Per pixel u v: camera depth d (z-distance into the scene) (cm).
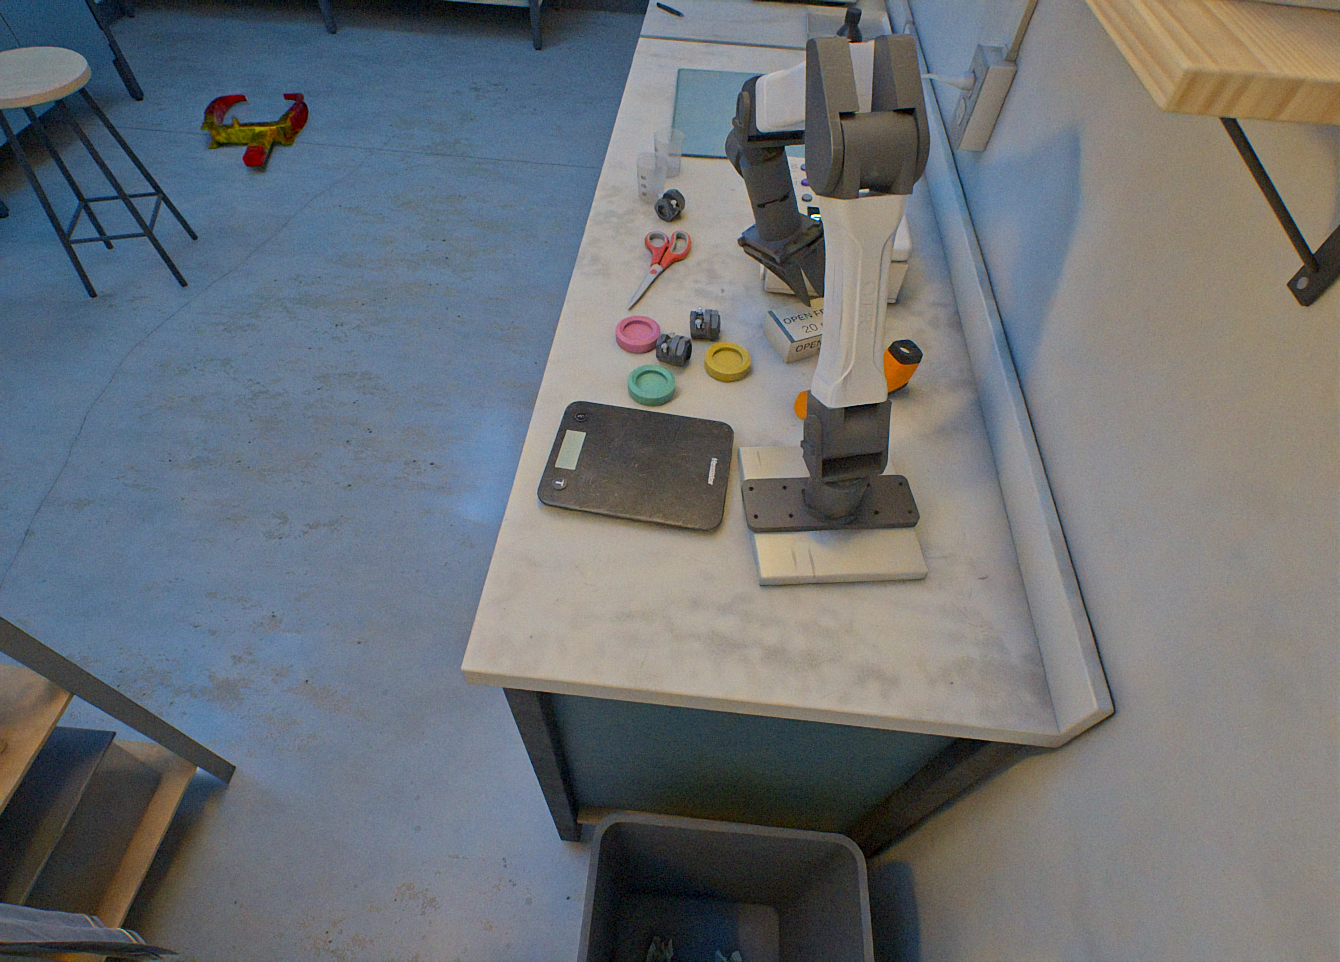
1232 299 55.2
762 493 82.3
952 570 80.2
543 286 250.6
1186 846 54.4
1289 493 48.3
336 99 327.3
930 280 112.5
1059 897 70.2
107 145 296.6
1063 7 88.1
